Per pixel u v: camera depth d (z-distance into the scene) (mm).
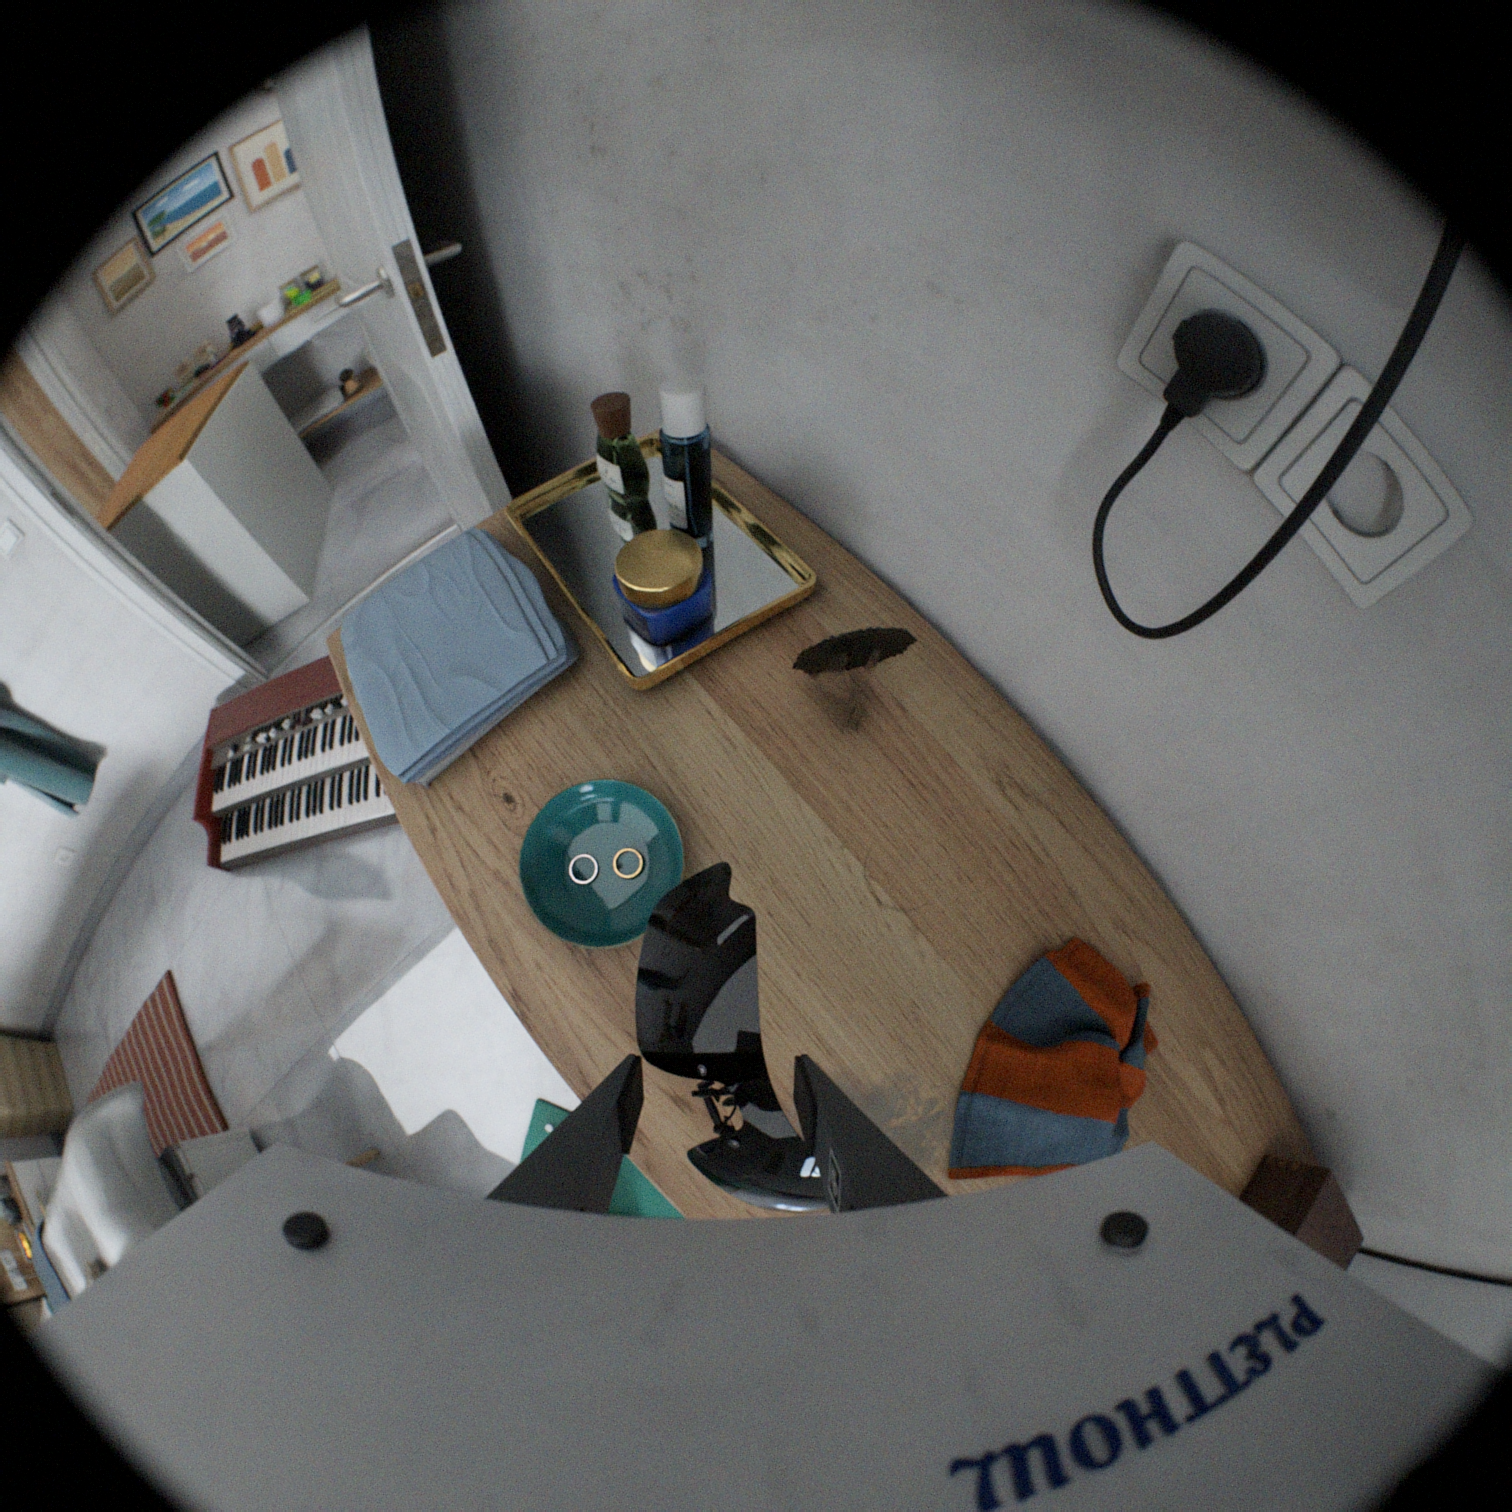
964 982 335
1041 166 88
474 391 918
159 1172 443
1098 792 386
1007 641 367
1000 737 385
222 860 989
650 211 240
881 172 136
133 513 531
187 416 608
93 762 670
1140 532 220
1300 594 161
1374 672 143
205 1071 873
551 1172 85
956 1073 319
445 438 594
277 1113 891
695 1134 298
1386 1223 213
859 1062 318
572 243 320
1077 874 361
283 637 1251
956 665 399
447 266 505
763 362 330
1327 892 228
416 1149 934
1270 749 227
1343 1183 280
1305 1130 324
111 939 896
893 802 364
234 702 1005
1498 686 76
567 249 332
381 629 338
